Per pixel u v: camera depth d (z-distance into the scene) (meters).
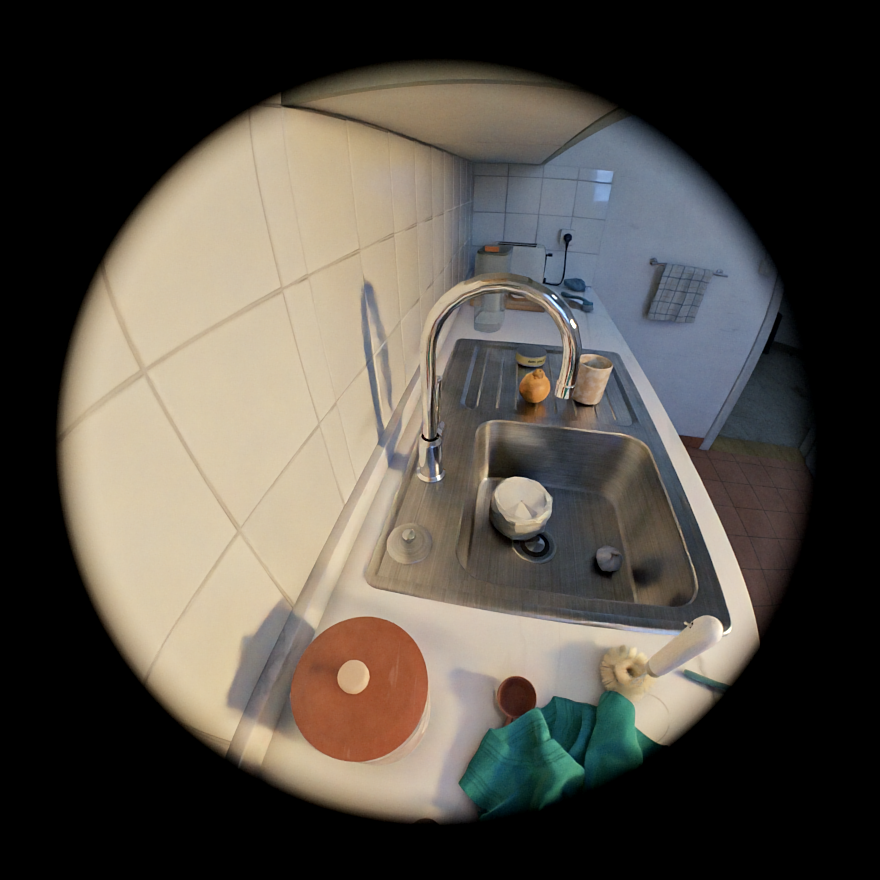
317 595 0.390
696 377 1.734
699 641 0.217
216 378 0.228
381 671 0.259
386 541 0.492
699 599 0.406
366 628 0.286
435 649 0.380
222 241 0.211
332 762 0.288
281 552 0.335
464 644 0.384
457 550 0.493
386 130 0.446
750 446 2.003
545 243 1.496
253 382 0.268
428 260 0.784
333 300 0.378
